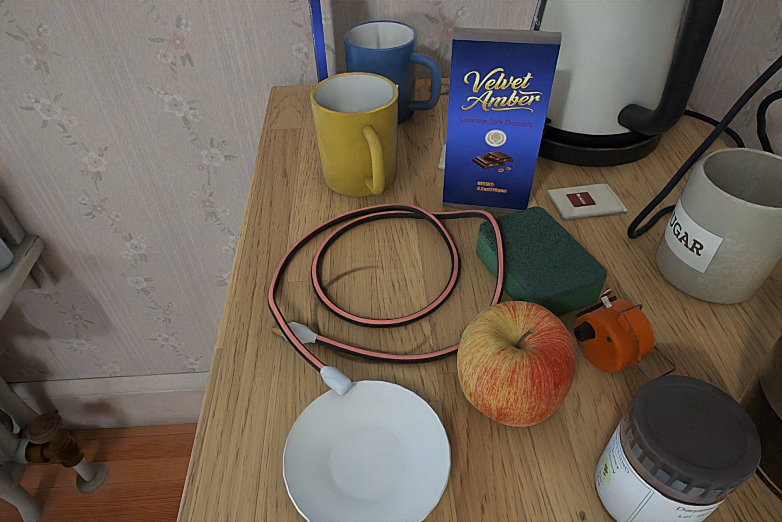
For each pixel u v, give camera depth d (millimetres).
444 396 374
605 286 444
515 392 315
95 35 686
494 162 477
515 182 487
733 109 396
